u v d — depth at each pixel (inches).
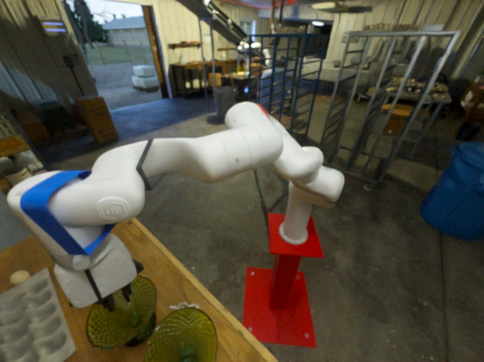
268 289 53.08
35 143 120.66
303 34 76.34
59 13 137.11
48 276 22.38
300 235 31.98
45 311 19.95
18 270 23.90
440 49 189.06
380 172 84.60
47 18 130.56
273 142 13.38
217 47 251.05
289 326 46.25
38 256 25.44
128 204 10.15
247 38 177.06
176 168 14.74
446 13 177.33
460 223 64.12
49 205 9.23
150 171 14.57
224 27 156.02
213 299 21.28
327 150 101.30
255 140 12.94
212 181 12.89
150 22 187.90
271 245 32.14
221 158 12.15
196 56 232.49
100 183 9.71
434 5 179.58
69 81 153.83
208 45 239.81
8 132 87.86
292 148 16.80
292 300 50.85
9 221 54.99
